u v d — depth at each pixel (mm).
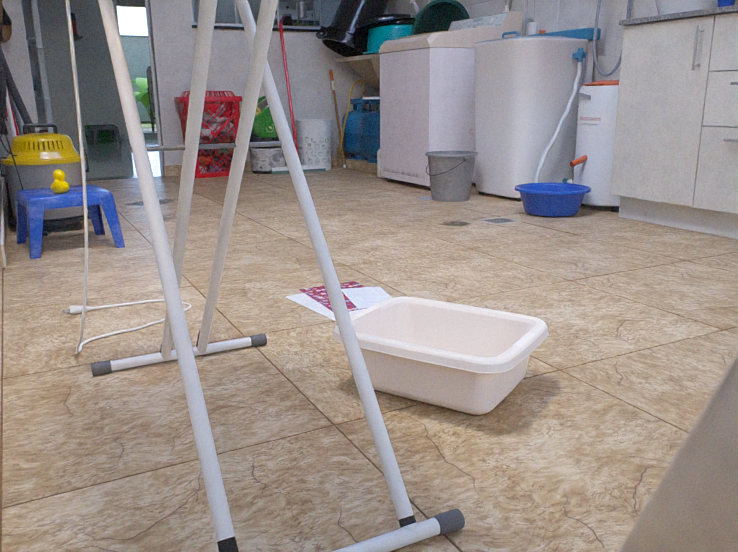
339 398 1330
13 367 1507
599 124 3271
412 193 4080
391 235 2867
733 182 2617
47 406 1314
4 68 3135
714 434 118
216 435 1191
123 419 1256
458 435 1181
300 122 5287
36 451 1147
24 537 924
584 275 2203
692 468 123
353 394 1347
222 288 2104
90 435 1198
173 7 4882
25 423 1247
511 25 4147
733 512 117
